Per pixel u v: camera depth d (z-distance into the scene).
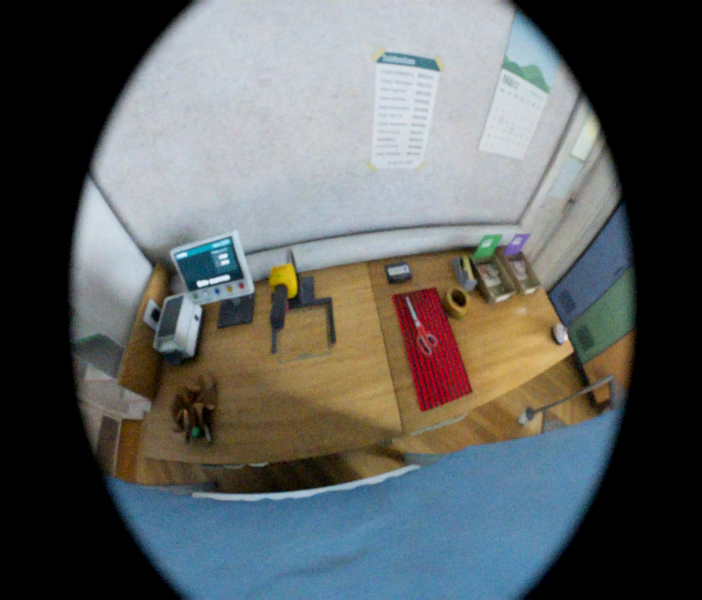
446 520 0.178
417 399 0.582
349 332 0.692
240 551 0.178
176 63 0.274
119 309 0.462
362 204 0.728
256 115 0.439
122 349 0.714
